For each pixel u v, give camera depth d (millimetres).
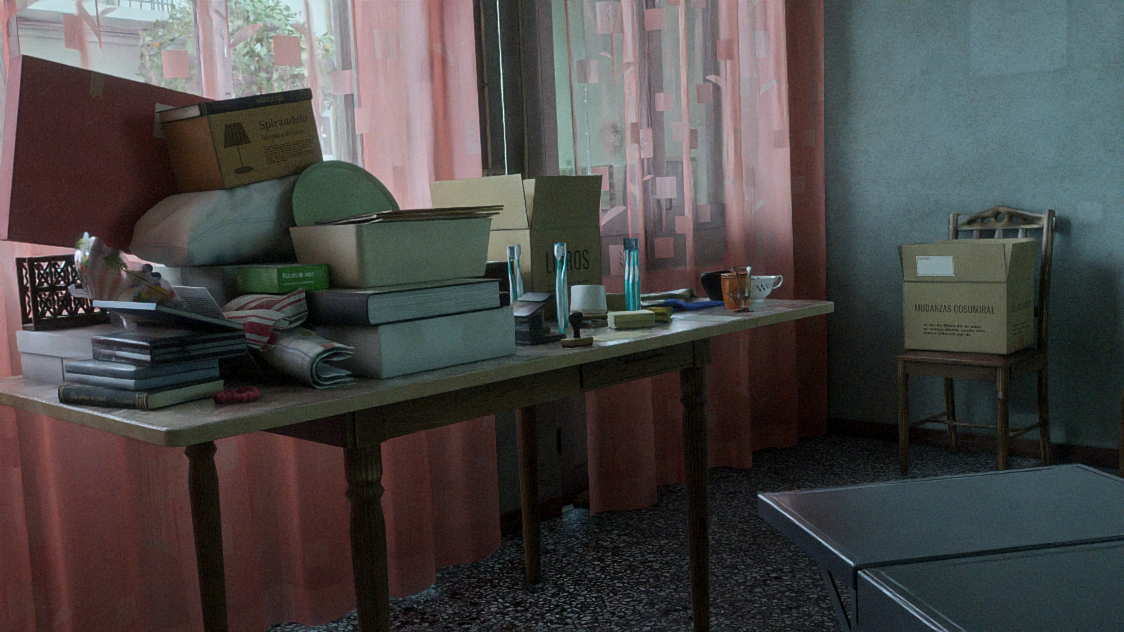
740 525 3230
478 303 1828
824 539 989
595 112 3271
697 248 4025
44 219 1853
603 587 2754
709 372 3823
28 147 1830
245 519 2369
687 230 3522
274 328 1674
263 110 1930
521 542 3166
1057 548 933
